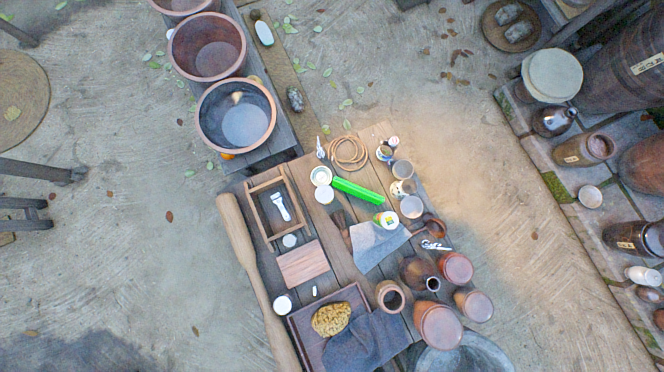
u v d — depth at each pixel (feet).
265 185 3.198
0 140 5.495
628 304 4.961
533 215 5.471
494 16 6.212
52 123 5.618
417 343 3.615
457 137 5.741
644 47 3.949
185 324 4.978
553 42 4.901
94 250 5.182
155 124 5.659
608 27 5.435
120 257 5.168
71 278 5.084
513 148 5.721
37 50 5.907
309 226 3.412
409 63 6.034
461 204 5.483
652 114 5.565
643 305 4.825
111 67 5.871
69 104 5.700
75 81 5.796
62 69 5.839
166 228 5.281
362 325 3.122
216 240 5.259
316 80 5.915
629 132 5.415
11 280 5.059
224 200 3.184
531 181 5.599
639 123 5.454
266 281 3.283
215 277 5.135
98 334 4.922
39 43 5.933
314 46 6.064
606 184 5.253
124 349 4.885
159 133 5.626
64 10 6.096
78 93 5.748
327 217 3.437
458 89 5.943
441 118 5.812
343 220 3.256
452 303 3.280
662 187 4.527
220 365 4.868
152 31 6.048
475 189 5.545
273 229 3.397
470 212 5.457
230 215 3.157
